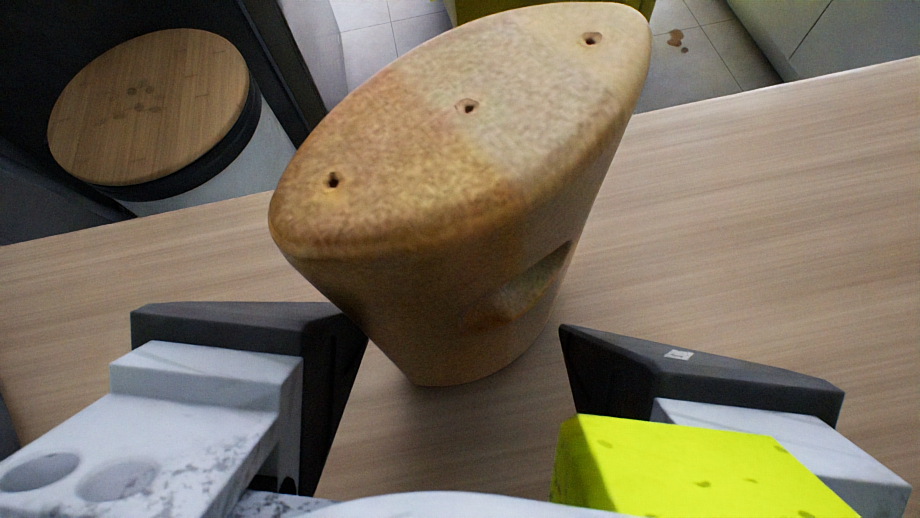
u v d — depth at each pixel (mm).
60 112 669
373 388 153
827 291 153
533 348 154
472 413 146
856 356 143
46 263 187
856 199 167
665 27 1472
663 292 158
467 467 140
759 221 166
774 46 1340
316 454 76
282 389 58
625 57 63
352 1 1677
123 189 625
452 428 145
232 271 178
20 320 177
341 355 87
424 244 56
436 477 139
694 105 192
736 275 158
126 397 58
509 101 61
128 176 604
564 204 64
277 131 778
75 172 617
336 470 143
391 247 55
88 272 184
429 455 142
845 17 1055
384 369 155
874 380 140
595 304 158
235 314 68
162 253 184
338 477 142
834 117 183
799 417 62
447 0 1230
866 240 160
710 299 155
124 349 167
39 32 752
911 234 159
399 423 147
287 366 62
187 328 65
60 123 659
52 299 180
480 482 138
